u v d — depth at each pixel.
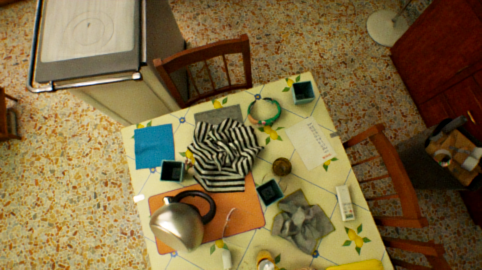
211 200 0.971
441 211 1.734
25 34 2.093
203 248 0.978
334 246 0.980
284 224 0.974
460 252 1.666
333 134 1.090
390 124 1.892
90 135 1.869
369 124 1.891
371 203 1.749
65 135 1.869
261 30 2.092
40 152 1.837
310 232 0.976
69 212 1.731
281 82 1.151
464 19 1.300
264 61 2.020
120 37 1.086
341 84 1.972
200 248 0.978
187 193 1.002
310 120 1.105
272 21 2.115
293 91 1.044
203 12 2.138
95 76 1.060
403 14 2.140
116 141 1.858
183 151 1.073
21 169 1.805
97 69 1.047
